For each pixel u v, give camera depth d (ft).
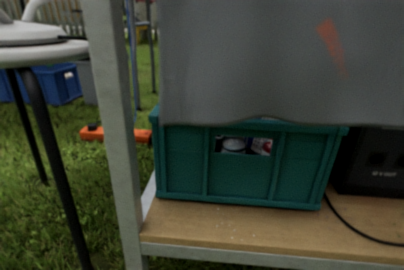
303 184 1.397
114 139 1.031
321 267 1.293
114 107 0.964
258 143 1.647
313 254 1.253
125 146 1.043
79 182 2.603
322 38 0.634
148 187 1.725
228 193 1.468
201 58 0.688
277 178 1.392
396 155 1.476
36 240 2.017
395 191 1.590
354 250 1.247
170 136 1.321
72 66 4.925
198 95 0.738
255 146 1.641
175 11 0.653
